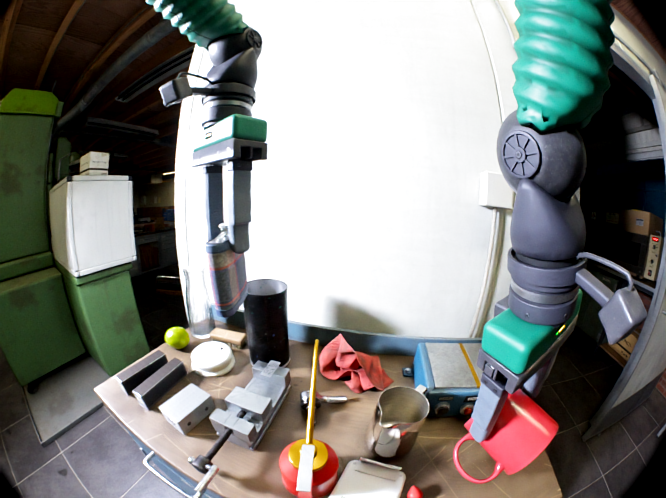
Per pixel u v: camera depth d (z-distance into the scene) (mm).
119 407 243
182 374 387
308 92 511
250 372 451
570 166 70
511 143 98
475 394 284
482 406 132
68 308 913
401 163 489
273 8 474
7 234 492
